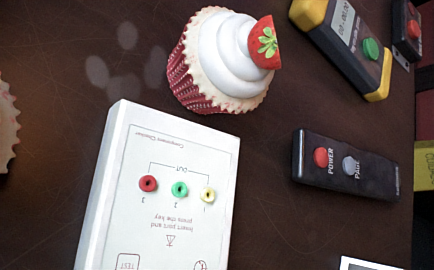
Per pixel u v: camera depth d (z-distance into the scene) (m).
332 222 0.283
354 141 0.326
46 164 0.157
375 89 0.329
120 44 0.191
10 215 0.144
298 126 0.277
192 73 0.172
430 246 2.054
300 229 0.257
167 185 0.166
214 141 0.188
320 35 0.293
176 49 0.191
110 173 0.149
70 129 0.167
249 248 0.224
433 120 1.298
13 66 0.155
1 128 0.114
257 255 0.227
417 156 1.017
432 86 1.342
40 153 0.156
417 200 1.730
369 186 0.289
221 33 0.168
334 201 0.290
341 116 0.319
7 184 0.146
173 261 0.161
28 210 0.149
